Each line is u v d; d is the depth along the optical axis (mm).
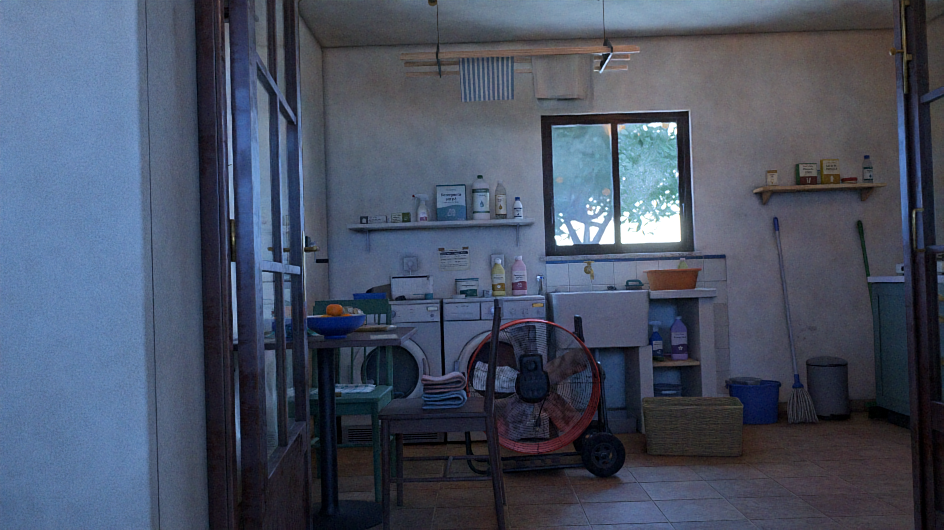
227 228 1632
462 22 4938
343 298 5338
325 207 5307
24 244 1341
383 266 5341
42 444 1335
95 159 1343
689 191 5380
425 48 5364
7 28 1347
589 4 4688
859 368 5319
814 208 5338
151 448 1348
